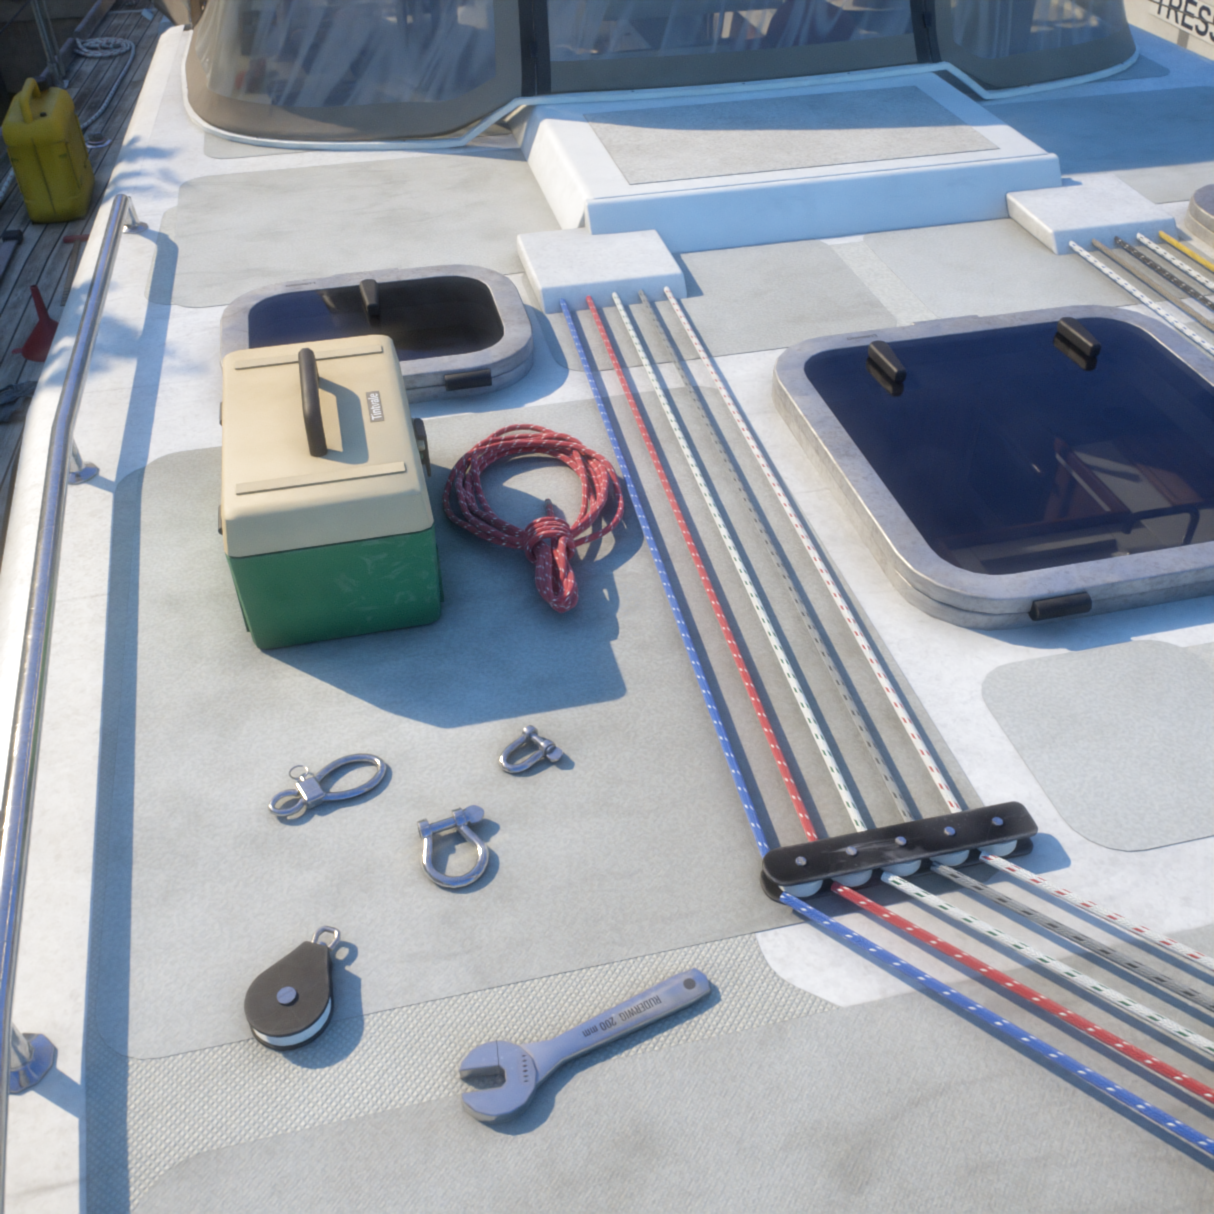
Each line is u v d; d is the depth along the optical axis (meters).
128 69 4.083
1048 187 2.053
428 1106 0.858
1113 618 1.255
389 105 2.291
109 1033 0.902
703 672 1.174
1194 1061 0.880
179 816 1.060
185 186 2.165
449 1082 0.872
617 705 1.161
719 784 1.085
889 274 1.876
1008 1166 0.823
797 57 2.354
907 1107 0.855
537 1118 0.850
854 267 1.895
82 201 3.103
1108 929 0.967
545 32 2.246
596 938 0.963
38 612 1.159
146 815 1.061
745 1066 0.879
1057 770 1.095
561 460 1.485
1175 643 1.225
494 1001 0.921
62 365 1.682
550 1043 0.883
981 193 2.032
